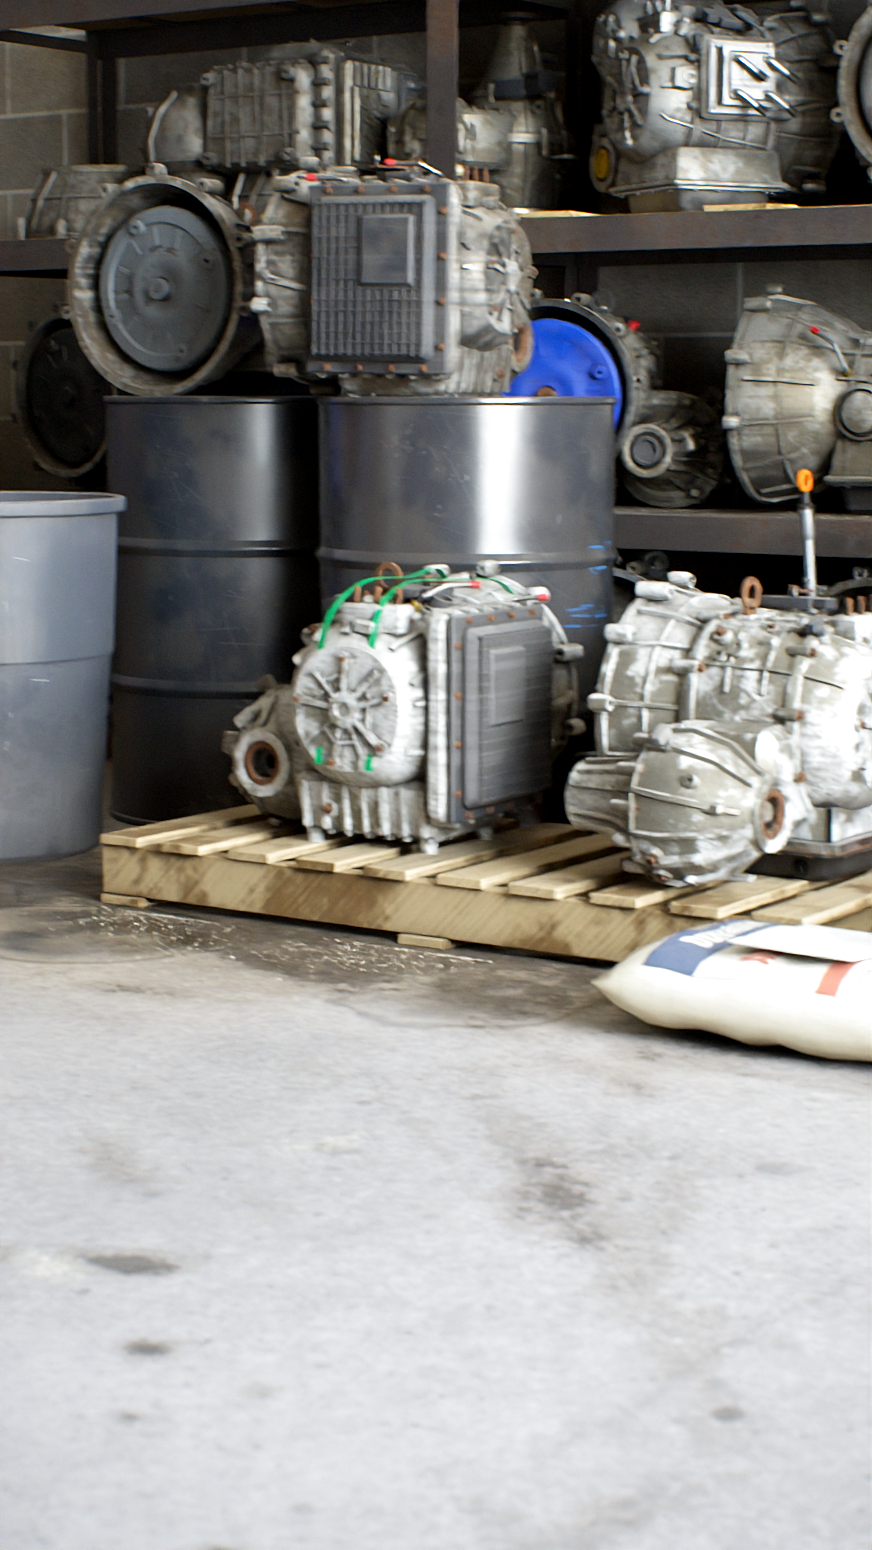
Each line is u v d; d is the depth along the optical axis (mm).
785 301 5779
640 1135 3338
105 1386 2491
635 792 4219
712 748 4222
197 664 5577
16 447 7589
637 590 4492
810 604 4416
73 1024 3918
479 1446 2351
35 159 7432
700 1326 2654
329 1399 2461
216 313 5494
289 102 6207
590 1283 2783
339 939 4528
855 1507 2220
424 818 4597
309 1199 3072
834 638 4325
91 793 5363
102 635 5325
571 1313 2692
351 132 6223
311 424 5545
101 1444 2353
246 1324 2659
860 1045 3624
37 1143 3298
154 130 6421
